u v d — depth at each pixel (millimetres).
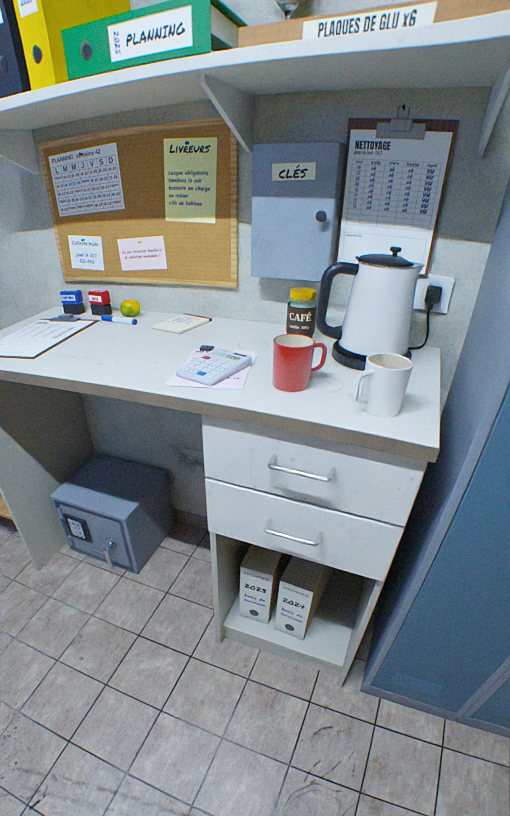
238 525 968
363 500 783
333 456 751
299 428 726
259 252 966
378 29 519
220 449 849
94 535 1581
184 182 968
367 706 1210
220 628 1335
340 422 704
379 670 1122
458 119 694
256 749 1127
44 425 1473
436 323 964
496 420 600
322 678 1286
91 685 1280
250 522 945
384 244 888
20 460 1410
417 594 893
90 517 1514
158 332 1095
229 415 769
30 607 1511
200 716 1204
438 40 470
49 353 1009
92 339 1075
